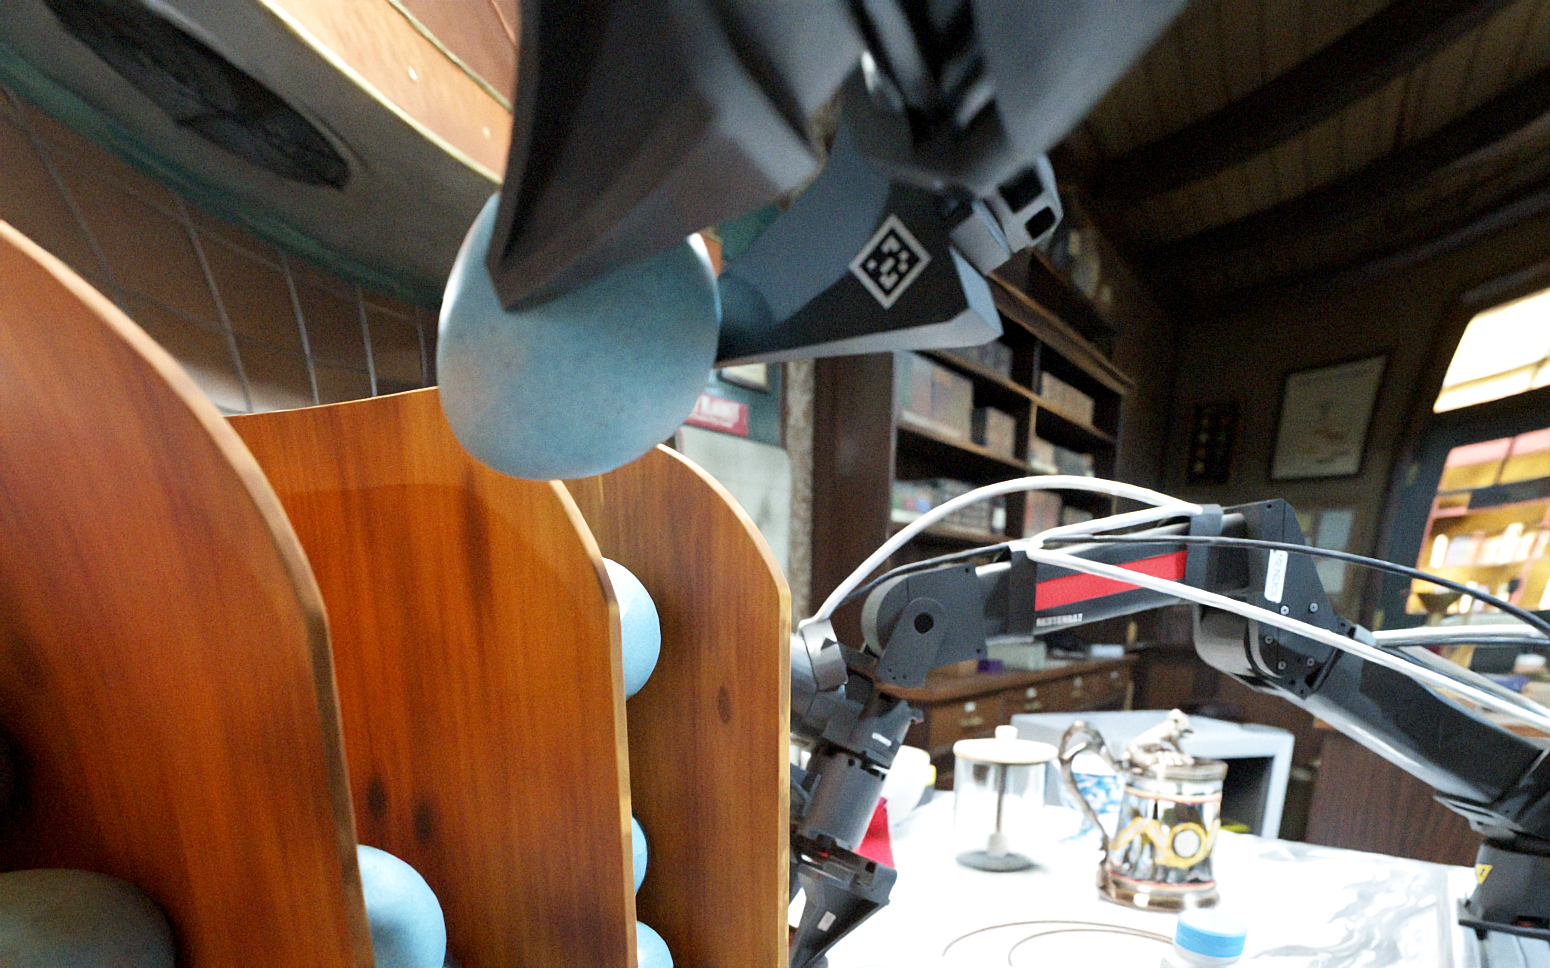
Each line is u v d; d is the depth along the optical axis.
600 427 0.202
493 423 0.204
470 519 0.292
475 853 0.335
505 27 1.134
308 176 1.209
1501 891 0.689
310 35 0.942
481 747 0.318
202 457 0.196
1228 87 3.507
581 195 0.164
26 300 0.208
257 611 0.201
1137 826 0.842
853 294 0.212
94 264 1.218
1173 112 3.570
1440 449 4.988
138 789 0.258
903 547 3.061
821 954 0.592
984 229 0.205
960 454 2.930
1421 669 0.584
